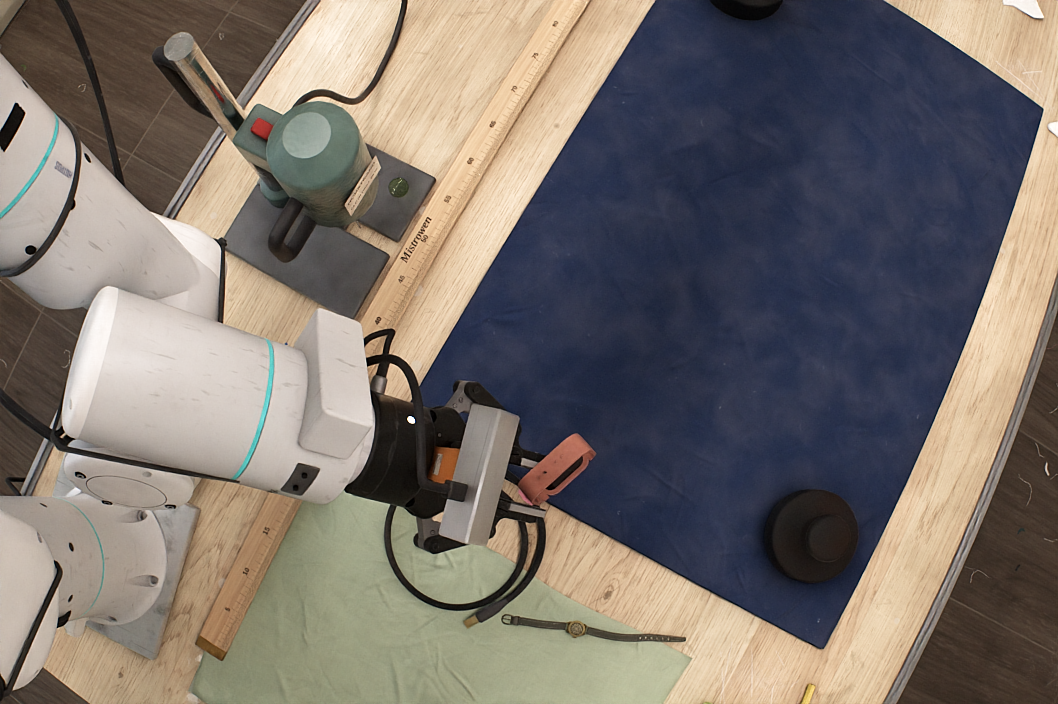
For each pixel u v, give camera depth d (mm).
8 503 593
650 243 894
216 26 1870
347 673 820
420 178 894
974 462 877
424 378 865
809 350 882
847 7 952
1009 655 1697
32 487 835
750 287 890
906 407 876
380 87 920
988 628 1706
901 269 900
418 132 913
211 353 479
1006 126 937
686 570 842
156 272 554
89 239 484
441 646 829
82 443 507
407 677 822
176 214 892
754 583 842
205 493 844
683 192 904
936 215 913
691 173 908
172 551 821
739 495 856
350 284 874
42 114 437
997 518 1747
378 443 551
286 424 501
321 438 500
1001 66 959
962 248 908
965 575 1724
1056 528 1747
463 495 540
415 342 877
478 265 892
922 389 880
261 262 874
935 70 944
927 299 896
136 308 461
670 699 828
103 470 508
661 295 885
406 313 881
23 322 1741
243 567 826
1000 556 1733
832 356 882
